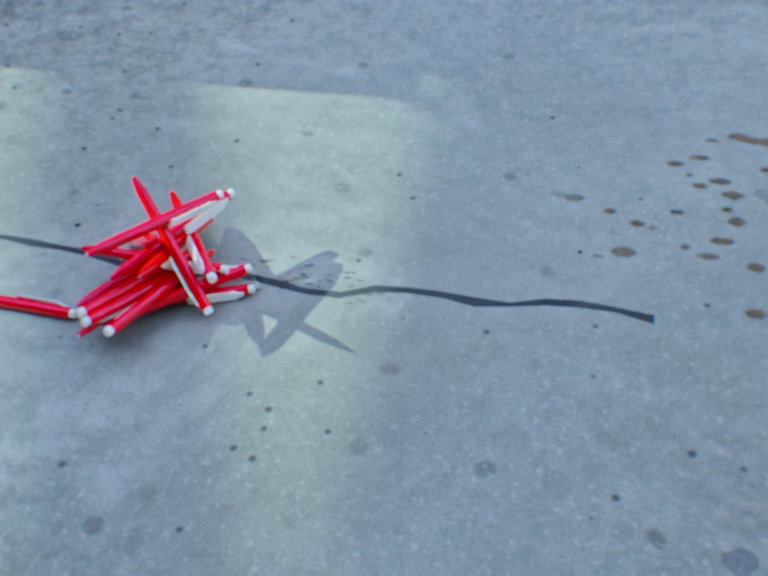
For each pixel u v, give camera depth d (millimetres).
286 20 1206
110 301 834
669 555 682
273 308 863
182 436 770
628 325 831
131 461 756
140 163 1018
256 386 802
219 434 770
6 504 736
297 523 711
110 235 941
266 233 933
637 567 677
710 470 728
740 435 749
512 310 849
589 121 1035
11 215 967
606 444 747
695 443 745
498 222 930
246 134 1046
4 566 700
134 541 708
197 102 1091
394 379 800
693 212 927
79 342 845
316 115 1065
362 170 995
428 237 919
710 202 936
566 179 970
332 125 1051
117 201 976
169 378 812
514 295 861
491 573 677
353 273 890
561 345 818
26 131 1064
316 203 961
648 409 769
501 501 716
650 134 1014
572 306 849
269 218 949
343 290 875
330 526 708
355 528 706
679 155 988
